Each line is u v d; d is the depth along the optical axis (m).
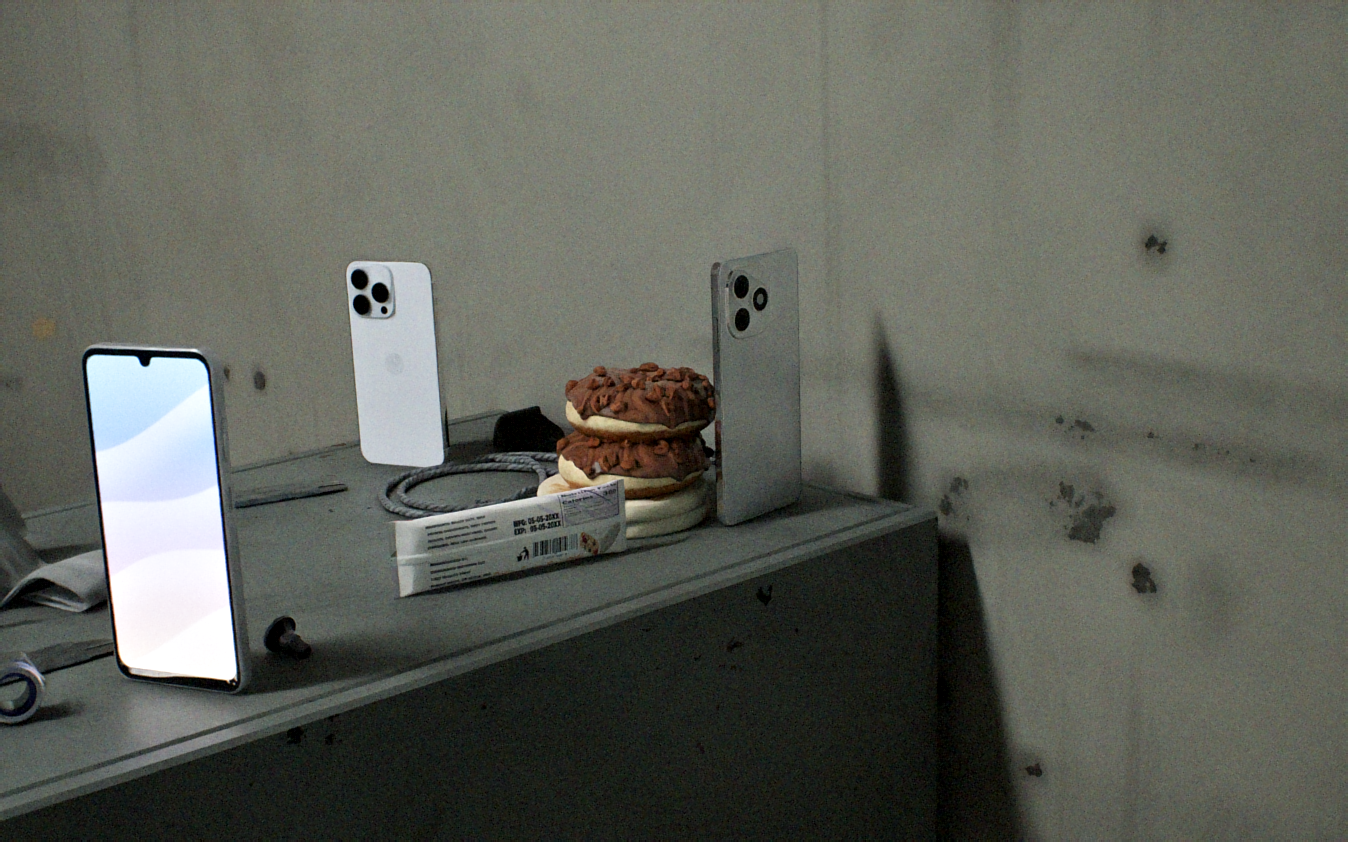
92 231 2.031
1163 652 1.037
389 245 1.568
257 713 0.829
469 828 0.900
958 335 1.110
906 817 1.146
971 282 1.095
